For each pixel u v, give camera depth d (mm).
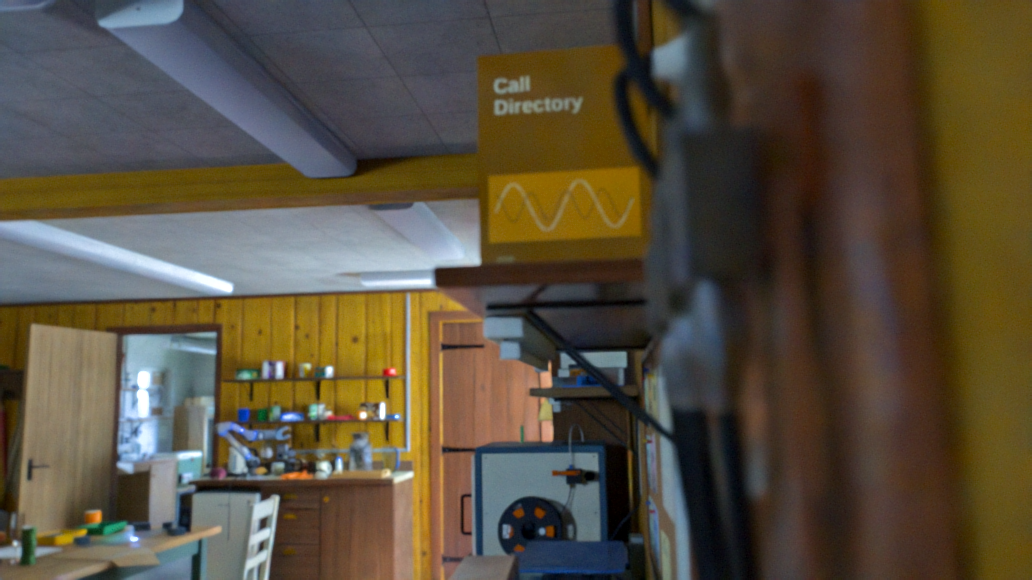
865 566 176
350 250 4772
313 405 6136
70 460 6029
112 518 6504
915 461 160
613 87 487
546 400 4809
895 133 169
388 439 6213
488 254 828
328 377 6120
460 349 6255
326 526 5646
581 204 820
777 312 260
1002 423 146
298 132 2511
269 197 3043
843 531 193
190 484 5778
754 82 285
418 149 2924
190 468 9348
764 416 289
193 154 2930
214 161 3017
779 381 261
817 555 193
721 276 254
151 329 6553
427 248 4381
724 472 252
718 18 367
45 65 2158
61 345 6000
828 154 194
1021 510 140
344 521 5637
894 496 160
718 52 273
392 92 2390
